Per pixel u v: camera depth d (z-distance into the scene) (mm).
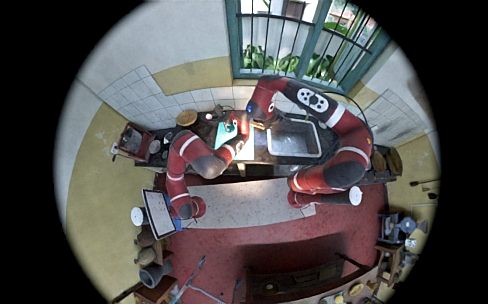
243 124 639
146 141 1077
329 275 998
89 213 434
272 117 475
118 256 618
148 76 521
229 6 243
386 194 1454
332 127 290
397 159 1026
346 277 668
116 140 820
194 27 300
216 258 1346
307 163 878
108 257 484
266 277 1082
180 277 1195
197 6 192
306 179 396
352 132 231
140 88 597
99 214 550
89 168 490
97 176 585
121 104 676
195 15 236
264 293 949
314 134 972
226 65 580
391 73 276
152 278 772
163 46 356
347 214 1485
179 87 713
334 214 1503
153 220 359
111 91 485
